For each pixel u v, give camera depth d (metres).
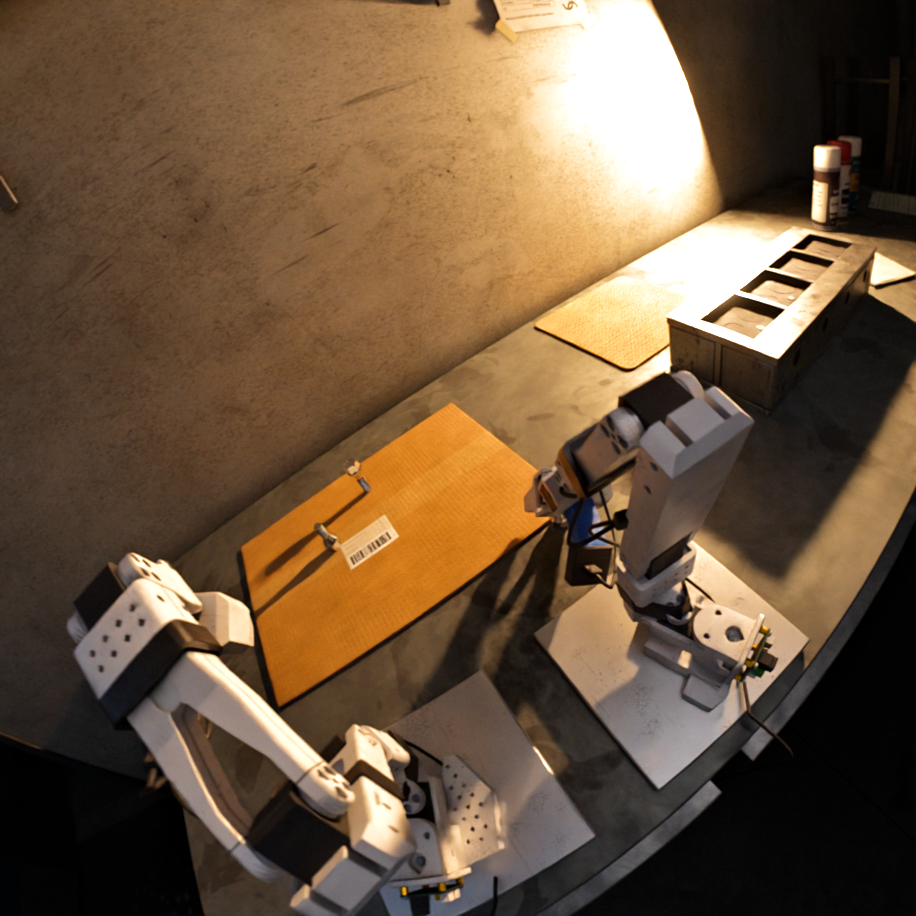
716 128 0.825
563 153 0.684
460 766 0.298
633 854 0.256
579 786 0.281
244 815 0.128
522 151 0.648
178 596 0.190
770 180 1.034
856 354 0.476
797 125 0.982
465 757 0.315
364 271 0.632
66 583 0.576
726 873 0.612
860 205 0.799
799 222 0.814
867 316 0.518
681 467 0.159
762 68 0.792
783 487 0.397
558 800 0.266
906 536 0.334
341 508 0.613
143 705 0.133
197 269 0.502
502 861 0.243
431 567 0.489
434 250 0.671
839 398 0.441
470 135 0.593
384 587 0.489
